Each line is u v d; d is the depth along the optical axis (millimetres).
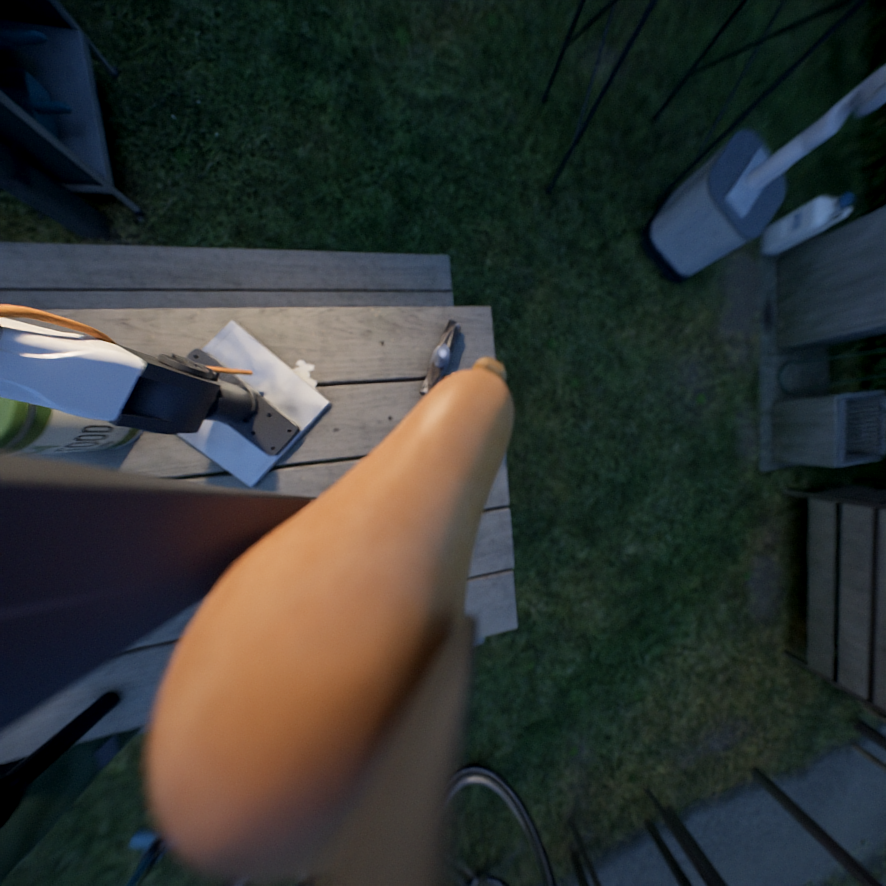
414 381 378
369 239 1033
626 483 1343
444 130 1064
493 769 1280
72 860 951
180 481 51
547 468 1248
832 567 1415
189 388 206
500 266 1144
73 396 153
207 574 54
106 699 316
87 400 159
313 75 960
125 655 327
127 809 982
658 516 1396
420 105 1035
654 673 1454
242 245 949
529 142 1113
